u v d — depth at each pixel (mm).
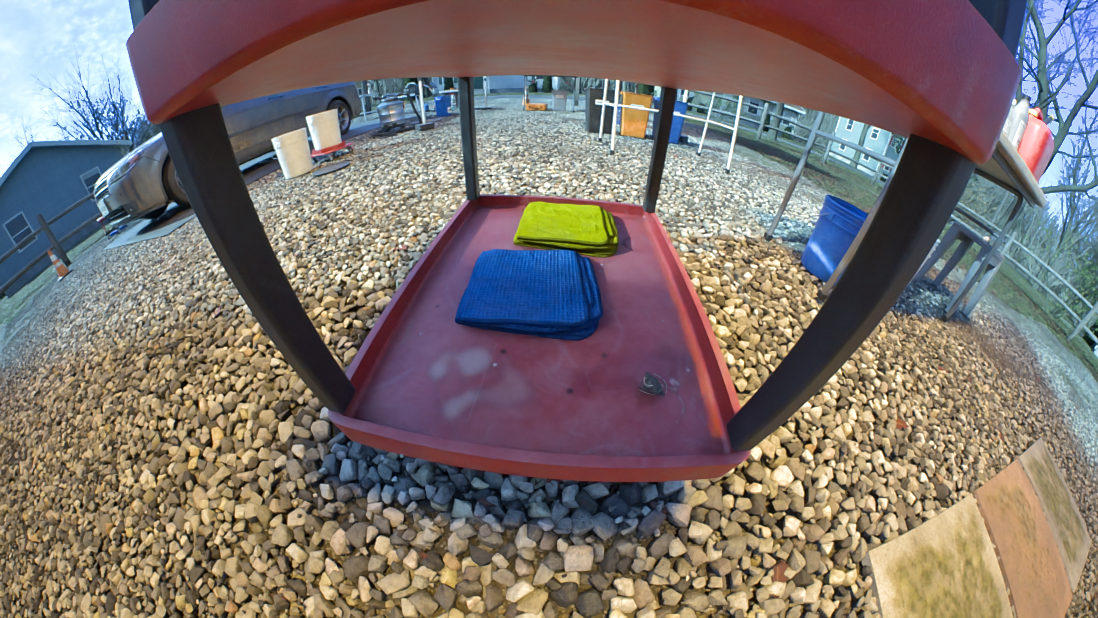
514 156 1741
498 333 408
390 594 260
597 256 557
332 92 3309
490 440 293
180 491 271
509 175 1388
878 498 282
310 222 1057
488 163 1585
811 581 221
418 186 1303
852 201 2223
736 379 531
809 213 1433
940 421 355
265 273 164
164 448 300
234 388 462
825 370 152
